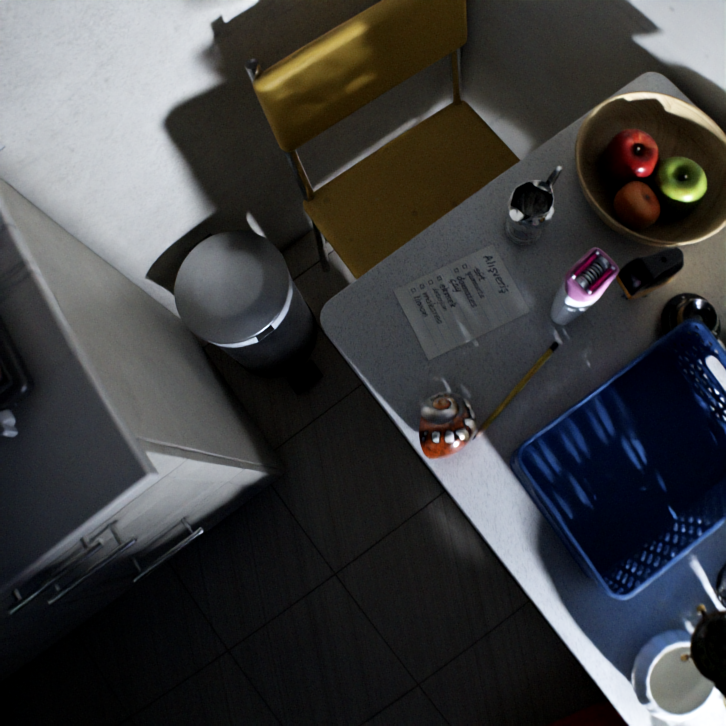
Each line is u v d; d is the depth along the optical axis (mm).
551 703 1346
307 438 1542
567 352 779
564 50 1057
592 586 713
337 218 1137
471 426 722
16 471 655
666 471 728
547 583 719
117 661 1456
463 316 801
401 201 1133
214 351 1614
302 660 1422
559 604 712
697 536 617
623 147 754
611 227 766
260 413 1566
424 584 1438
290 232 1598
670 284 786
